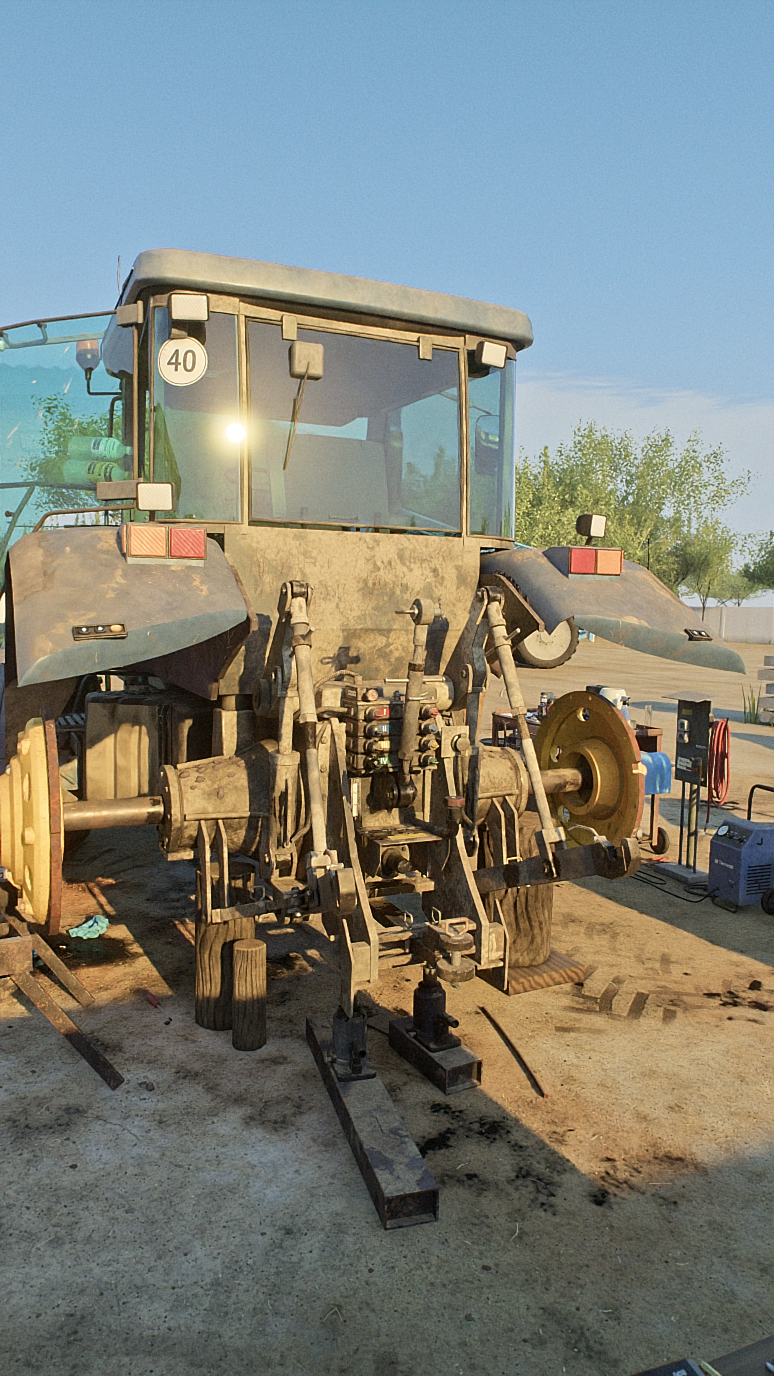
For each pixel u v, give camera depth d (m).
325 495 3.911
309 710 3.066
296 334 3.574
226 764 3.587
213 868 3.725
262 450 49.003
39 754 3.127
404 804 3.391
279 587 3.607
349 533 3.707
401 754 3.340
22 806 3.140
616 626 3.463
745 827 5.256
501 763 4.071
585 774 4.337
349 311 3.652
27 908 3.199
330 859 2.720
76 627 2.603
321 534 3.658
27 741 3.184
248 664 3.635
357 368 4.183
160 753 4.422
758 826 5.262
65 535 3.035
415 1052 3.397
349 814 3.309
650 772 6.026
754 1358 1.058
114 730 4.653
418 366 4.129
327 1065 3.224
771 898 5.221
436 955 3.079
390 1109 2.943
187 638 2.799
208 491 44.010
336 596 3.709
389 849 3.493
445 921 3.329
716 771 5.579
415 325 3.788
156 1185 2.693
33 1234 2.473
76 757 4.967
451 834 3.296
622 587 3.711
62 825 3.252
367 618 3.774
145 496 2.994
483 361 3.853
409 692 3.270
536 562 3.755
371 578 3.765
